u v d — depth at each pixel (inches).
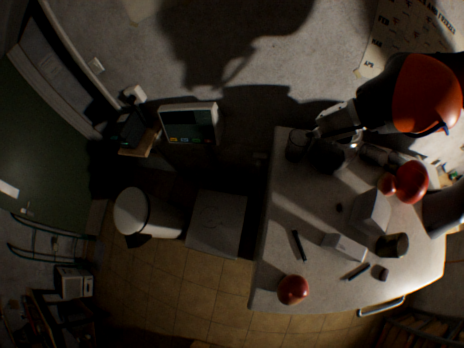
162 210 36.11
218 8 8.88
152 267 44.57
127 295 39.64
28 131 16.04
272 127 24.98
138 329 32.51
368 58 8.85
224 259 43.77
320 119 10.28
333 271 12.15
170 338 31.41
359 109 7.43
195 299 38.72
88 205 46.44
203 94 20.89
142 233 29.91
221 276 41.51
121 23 8.99
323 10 6.65
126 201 30.24
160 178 59.31
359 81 12.03
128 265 45.31
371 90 5.84
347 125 8.80
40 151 22.57
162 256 46.09
